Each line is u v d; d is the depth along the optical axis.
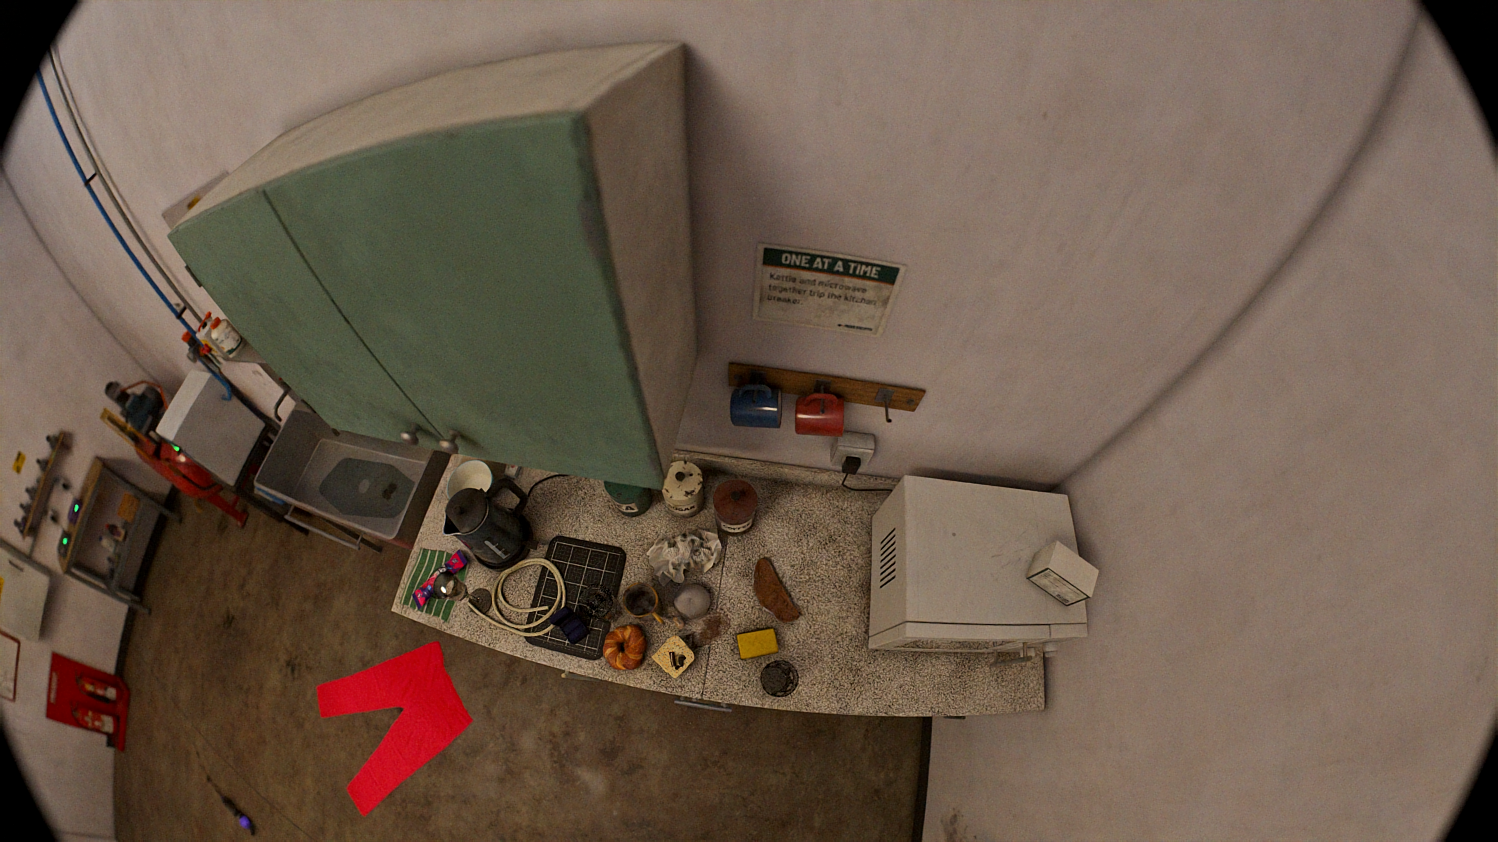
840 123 0.456
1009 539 0.878
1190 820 0.359
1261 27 0.146
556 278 0.350
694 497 1.077
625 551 1.105
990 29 0.316
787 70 0.408
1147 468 0.759
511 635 0.963
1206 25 0.194
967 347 0.741
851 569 1.107
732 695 0.931
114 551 1.029
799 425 0.873
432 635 1.691
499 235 0.312
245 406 1.380
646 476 0.664
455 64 0.388
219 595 1.517
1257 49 0.173
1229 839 0.258
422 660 1.612
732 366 0.867
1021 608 0.795
